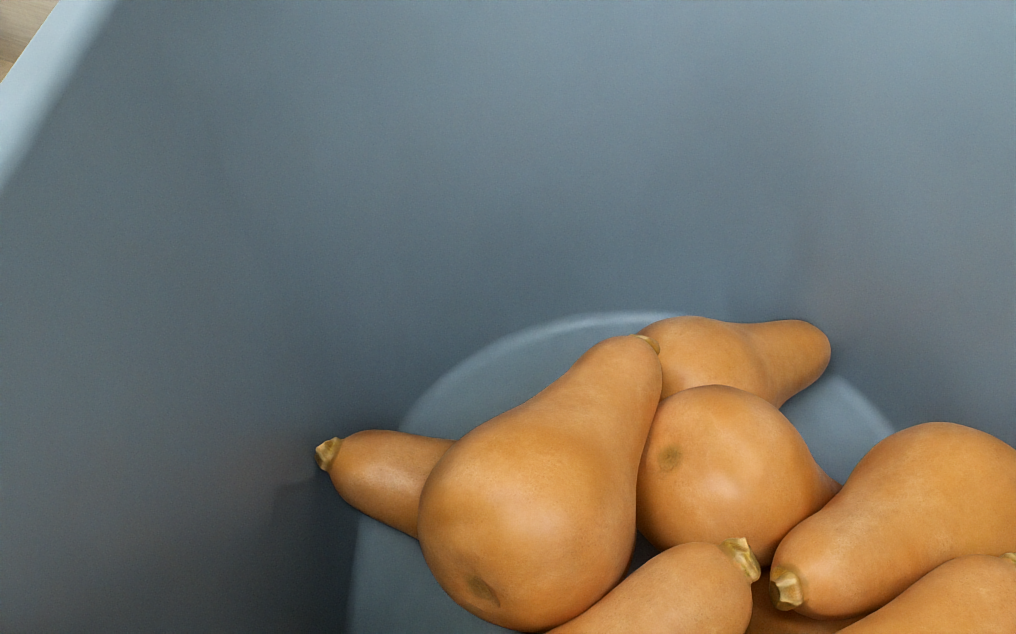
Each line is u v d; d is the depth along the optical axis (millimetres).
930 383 386
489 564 249
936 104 333
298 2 278
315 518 324
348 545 370
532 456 254
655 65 373
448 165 372
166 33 216
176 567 209
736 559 247
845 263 401
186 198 224
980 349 353
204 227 234
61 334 165
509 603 253
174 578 208
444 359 438
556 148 395
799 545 273
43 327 160
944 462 300
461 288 419
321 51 294
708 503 289
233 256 254
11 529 148
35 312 158
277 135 283
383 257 366
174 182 217
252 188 270
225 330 246
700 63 371
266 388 277
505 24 346
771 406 310
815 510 309
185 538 214
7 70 980
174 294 214
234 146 257
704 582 240
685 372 358
